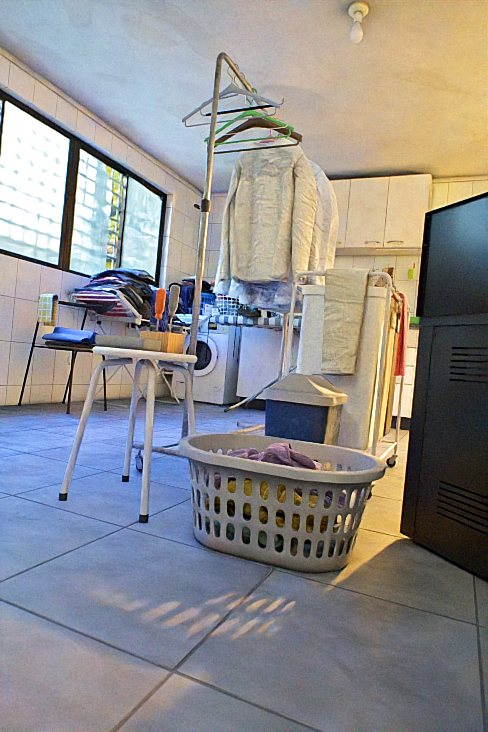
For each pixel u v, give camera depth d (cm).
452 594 101.8
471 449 114.7
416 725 62.3
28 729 55.8
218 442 138.1
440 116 334.6
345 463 130.8
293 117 355.1
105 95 347.8
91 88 339.9
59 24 273.9
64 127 359.2
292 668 72.0
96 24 271.3
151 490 158.8
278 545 110.6
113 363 143.2
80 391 393.0
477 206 118.6
